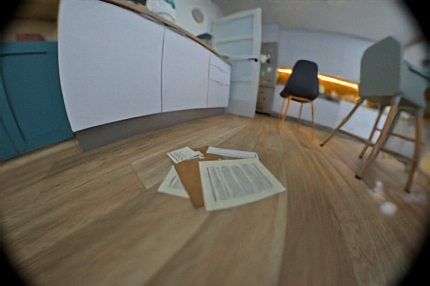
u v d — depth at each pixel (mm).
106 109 375
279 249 114
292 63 1713
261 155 482
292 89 826
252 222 181
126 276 55
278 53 1804
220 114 1609
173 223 172
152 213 183
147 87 545
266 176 334
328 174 307
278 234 144
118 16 203
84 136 322
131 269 68
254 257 110
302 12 752
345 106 1122
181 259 106
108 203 166
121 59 341
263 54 1780
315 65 579
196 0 817
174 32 505
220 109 1564
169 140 585
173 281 70
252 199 243
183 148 504
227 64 1255
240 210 215
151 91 579
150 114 647
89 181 200
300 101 1045
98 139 398
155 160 385
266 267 89
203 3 930
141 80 492
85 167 246
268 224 171
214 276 84
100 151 375
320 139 881
